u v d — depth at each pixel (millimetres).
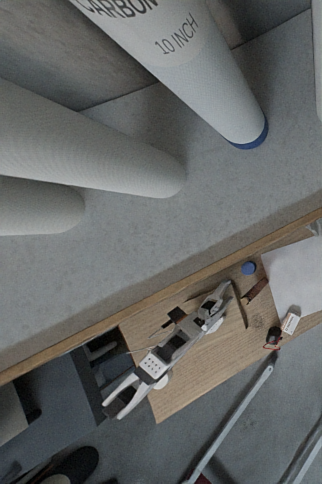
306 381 1443
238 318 569
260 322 586
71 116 126
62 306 197
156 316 587
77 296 197
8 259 199
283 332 584
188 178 203
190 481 1270
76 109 206
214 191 203
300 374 1445
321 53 127
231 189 203
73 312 197
